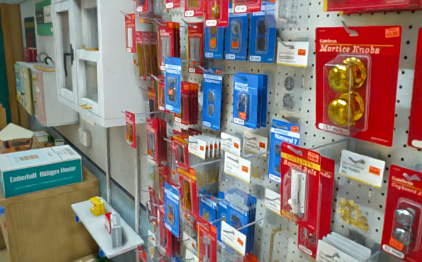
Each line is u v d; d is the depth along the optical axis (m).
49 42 2.825
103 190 2.117
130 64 1.330
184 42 1.178
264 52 0.839
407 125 0.622
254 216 0.900
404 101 0.621
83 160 2.399
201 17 1.085
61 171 2.012
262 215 0.957
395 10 0.611
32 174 1.911
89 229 1.732
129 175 1.754
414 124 0.599
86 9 1.472
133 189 1.731
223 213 1.047
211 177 1.076
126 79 1.331
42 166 1.937
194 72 1.097
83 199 2.120
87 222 1.798
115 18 1.256
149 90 1.336
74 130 2.503
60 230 2.065
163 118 1.357
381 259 0.687
